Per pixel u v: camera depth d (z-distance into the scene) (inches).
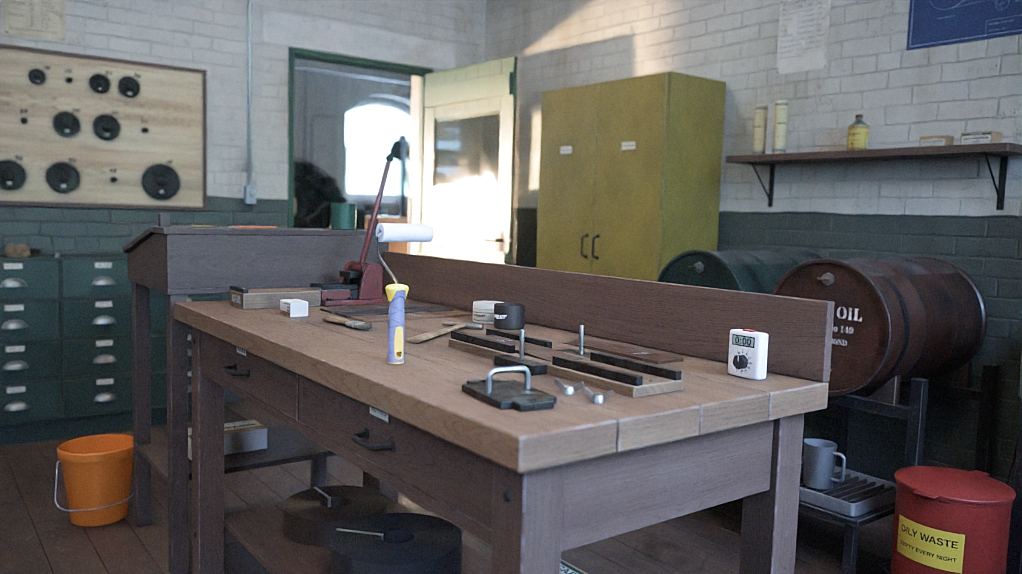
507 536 45.43
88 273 153.39
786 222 146.71
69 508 113.17
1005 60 116.99
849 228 136.99
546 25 199.11
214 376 89.18
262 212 187.65
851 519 95.90
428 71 210.79
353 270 101.39
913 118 127.82
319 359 61.70
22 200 158.33
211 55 177.70
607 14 181.97
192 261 96.31
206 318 84.40
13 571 98.59
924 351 108.43
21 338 147.69
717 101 154.48
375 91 577.49
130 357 159.21
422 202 215.43
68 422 154.65
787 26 145.25
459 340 67.95
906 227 129.21
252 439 111.00
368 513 92.15
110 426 159.21
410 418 50.70
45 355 150.27
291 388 70.98
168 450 98.26
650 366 55.61
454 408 47.31
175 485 97.81
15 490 126.04
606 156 158.76
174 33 172.73
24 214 159.08
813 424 143.51
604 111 158.84
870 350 103.80
